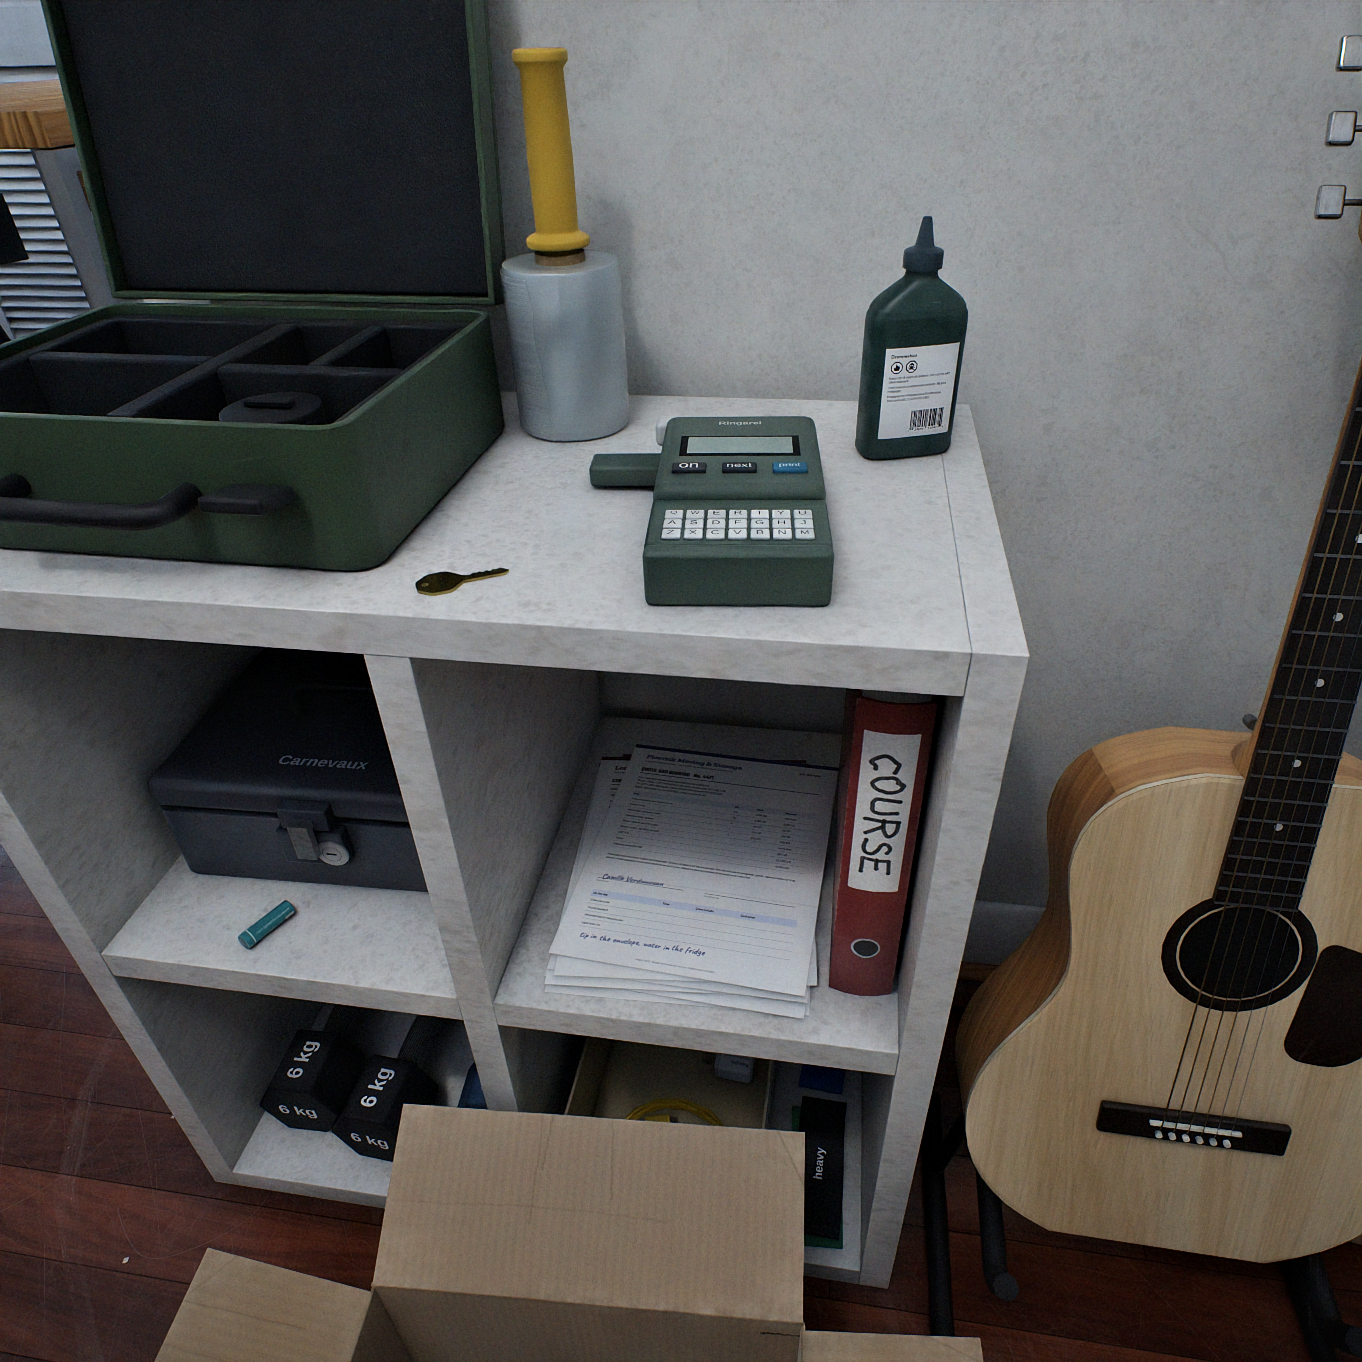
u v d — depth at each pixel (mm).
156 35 708
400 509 610
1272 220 723
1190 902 724
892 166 742
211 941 822
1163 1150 810
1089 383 813
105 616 584
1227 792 688
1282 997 739
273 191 742
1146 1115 790
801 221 775
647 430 778
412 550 614
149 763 858
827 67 711
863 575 572
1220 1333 907
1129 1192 832
